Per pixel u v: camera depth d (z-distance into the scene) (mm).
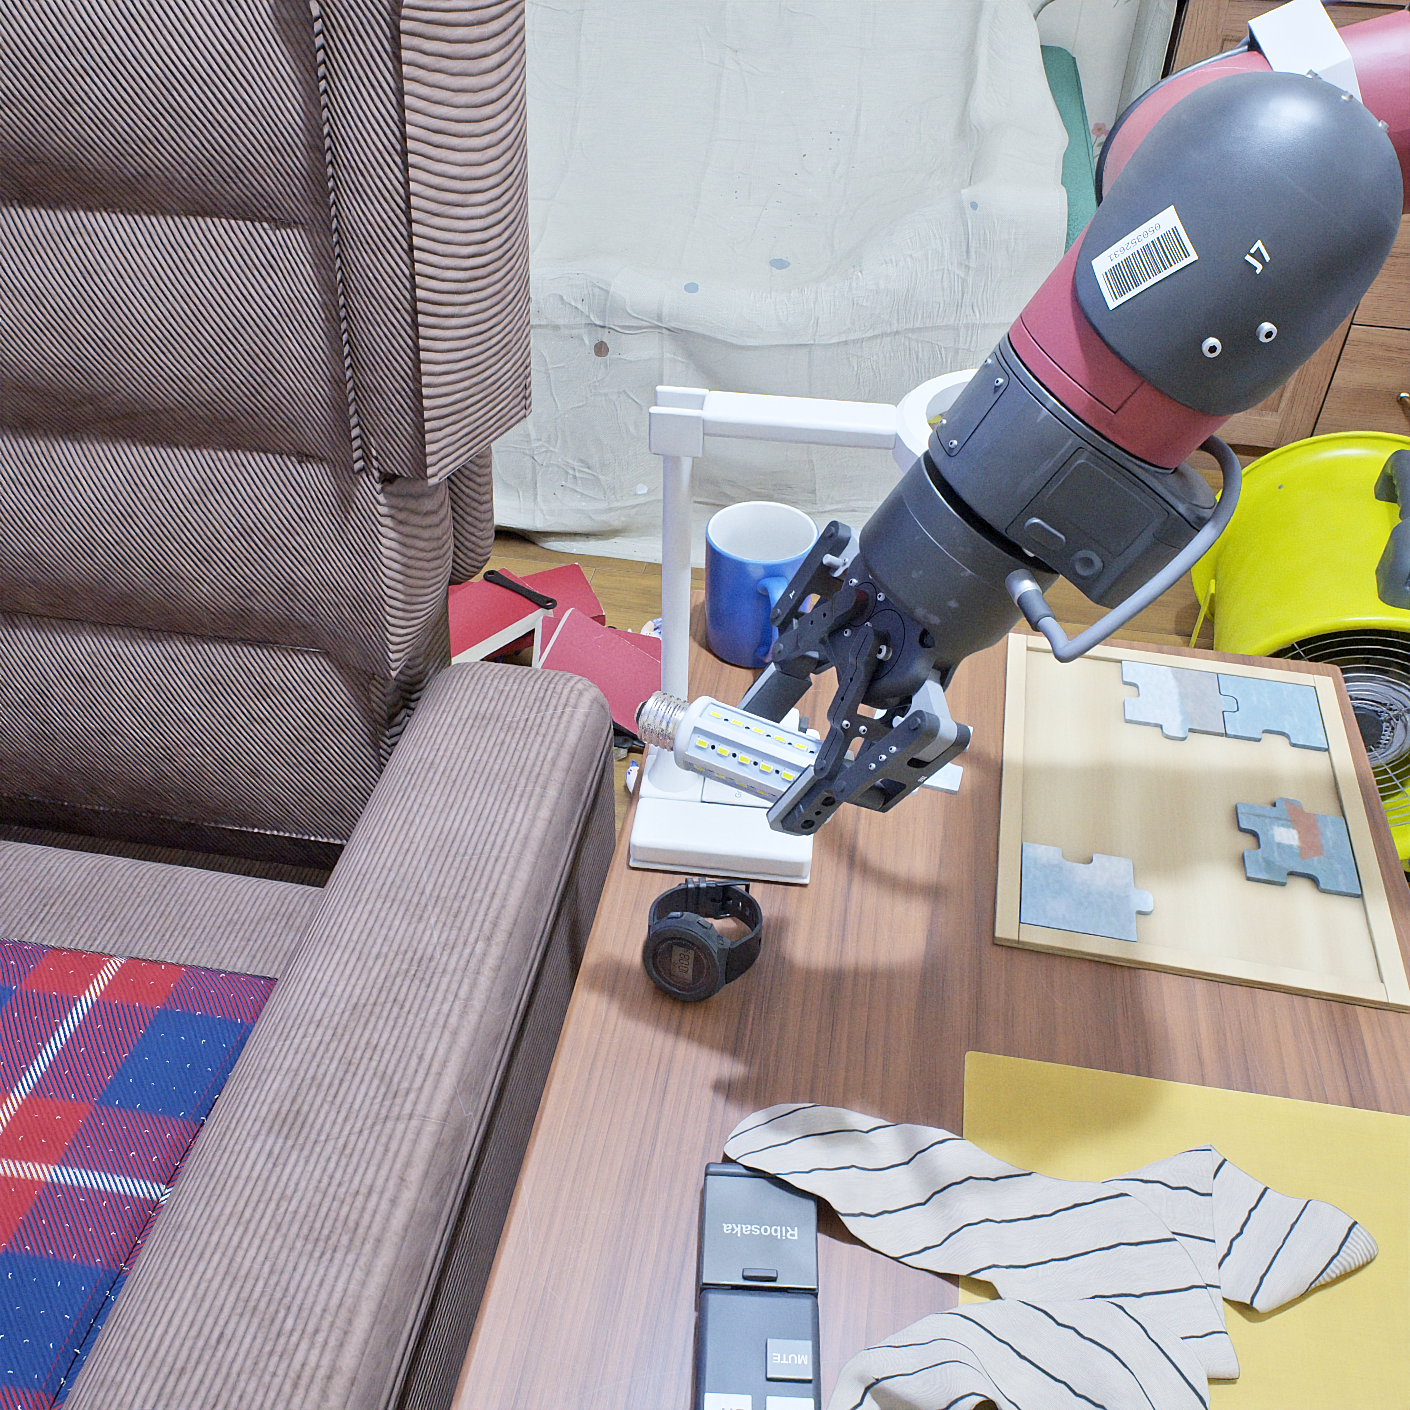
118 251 817
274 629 948
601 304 1954
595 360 2009
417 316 787
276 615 939
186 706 985
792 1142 675
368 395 825
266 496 891
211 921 985
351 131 741
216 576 921
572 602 1913
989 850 856
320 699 973
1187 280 454
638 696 1835
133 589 936
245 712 983
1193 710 955
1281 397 2329
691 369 1990
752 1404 575
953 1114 709
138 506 902
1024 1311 625
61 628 979
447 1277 749
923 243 1859
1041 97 2068
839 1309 628
